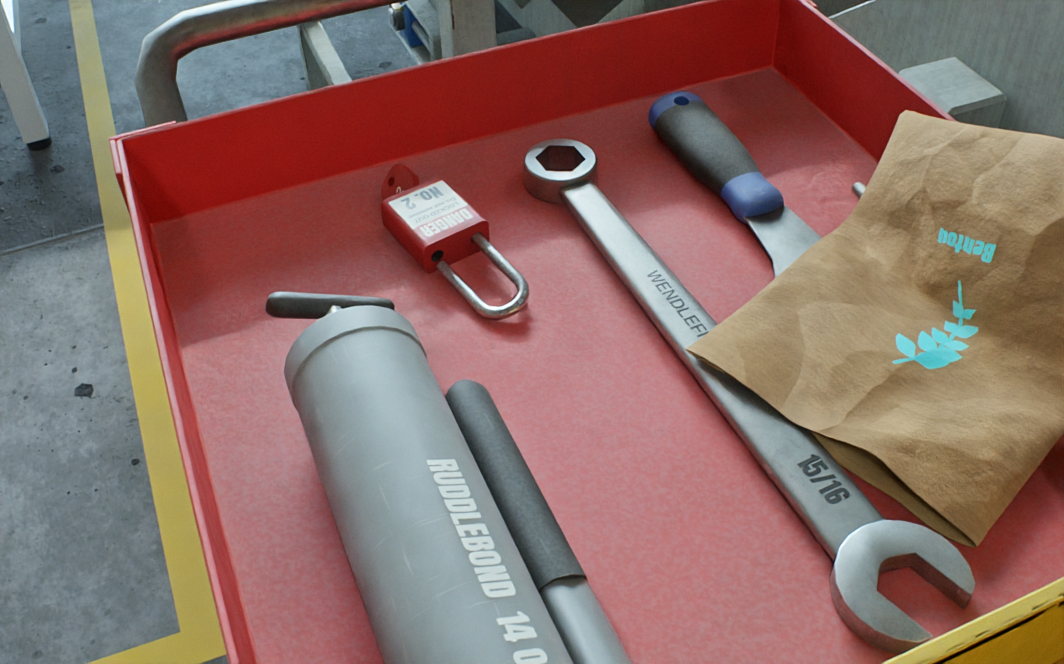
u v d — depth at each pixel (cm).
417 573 34.2
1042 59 56.1
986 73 60.5
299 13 57.7
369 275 53.2
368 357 41.1
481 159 60.0
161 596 128.0
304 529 42.3
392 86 56.9
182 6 237.9
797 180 58.1
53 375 155.1
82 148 197.6
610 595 39.9
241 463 44.7
